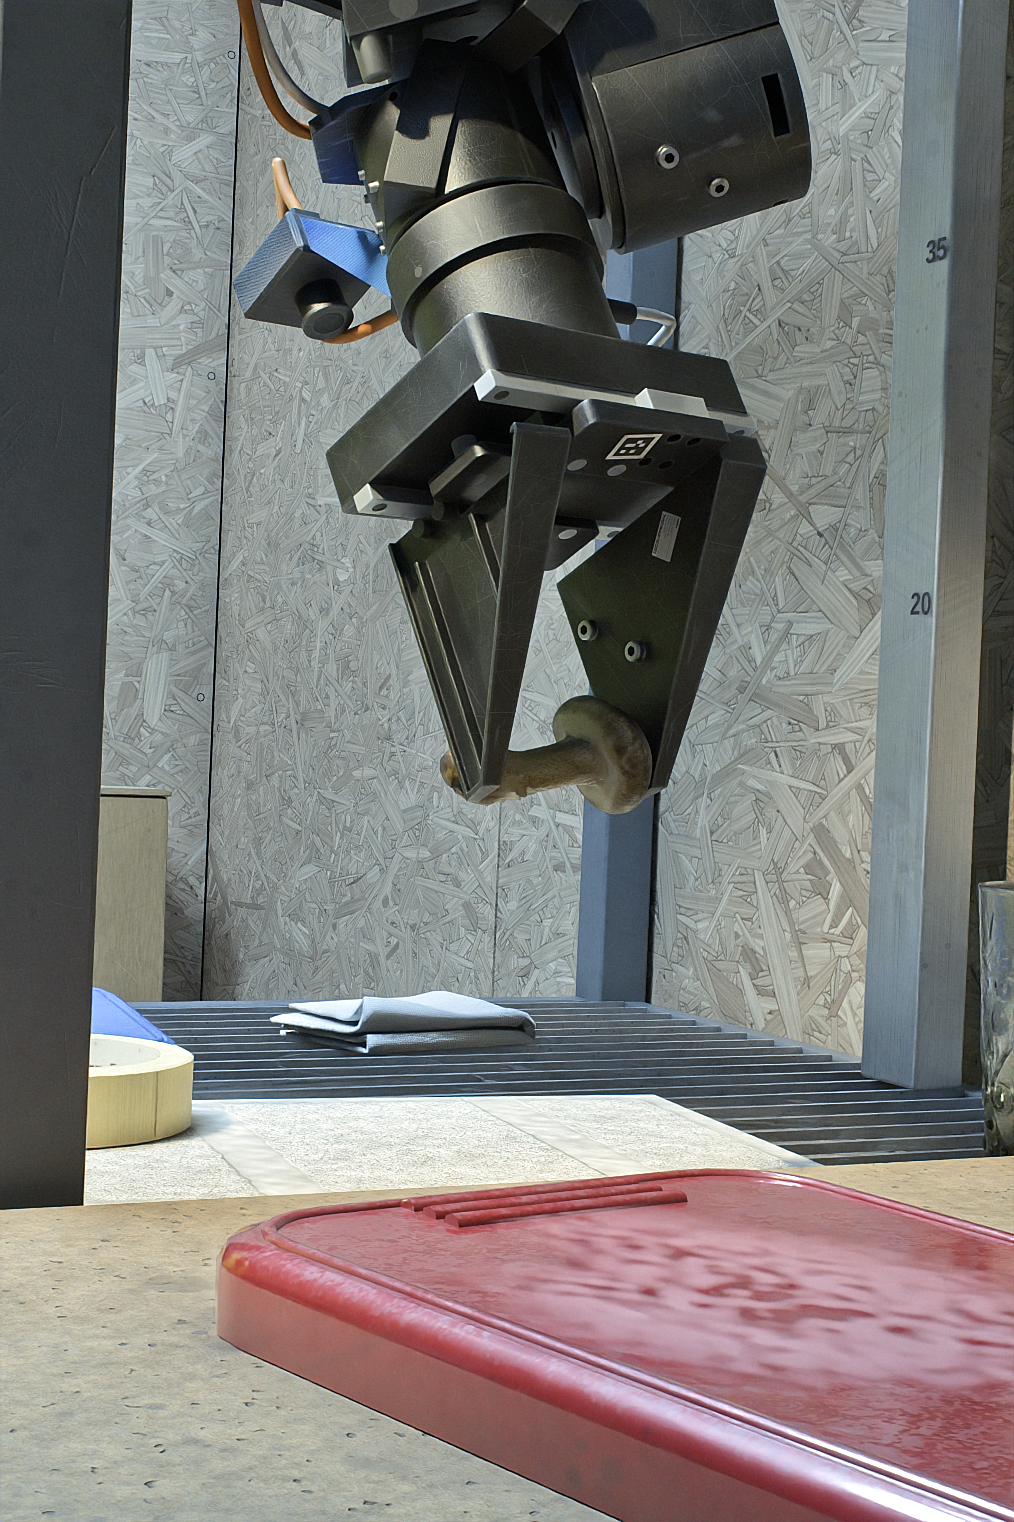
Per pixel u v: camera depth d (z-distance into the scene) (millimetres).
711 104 637
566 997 1253
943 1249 389
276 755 1810
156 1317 383
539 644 1393
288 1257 363
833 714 1102
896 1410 292
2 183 475
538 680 1393
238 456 1919
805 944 1117
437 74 644
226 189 1949
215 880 1936
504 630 590
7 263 476
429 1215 398
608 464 613
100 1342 367
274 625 1825
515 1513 294
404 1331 332
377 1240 378
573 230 633
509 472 599
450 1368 321
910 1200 512
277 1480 303
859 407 1091
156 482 1929
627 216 648
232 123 1949
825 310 1120
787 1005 1130
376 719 1625
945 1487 259
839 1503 264
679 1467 284
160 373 1927
